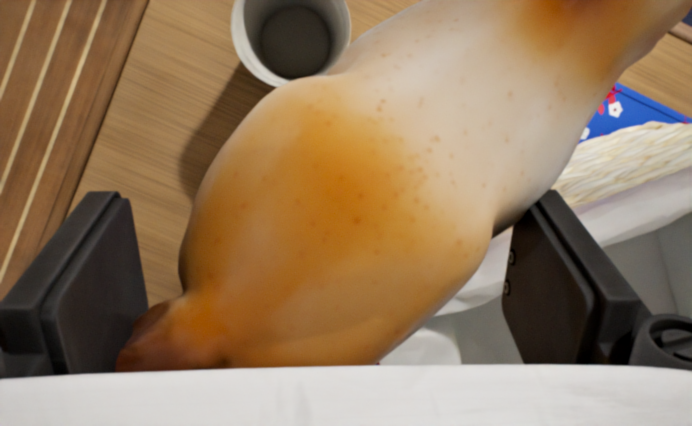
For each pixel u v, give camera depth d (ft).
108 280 0.355
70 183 1.473
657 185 0.901
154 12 1.427
